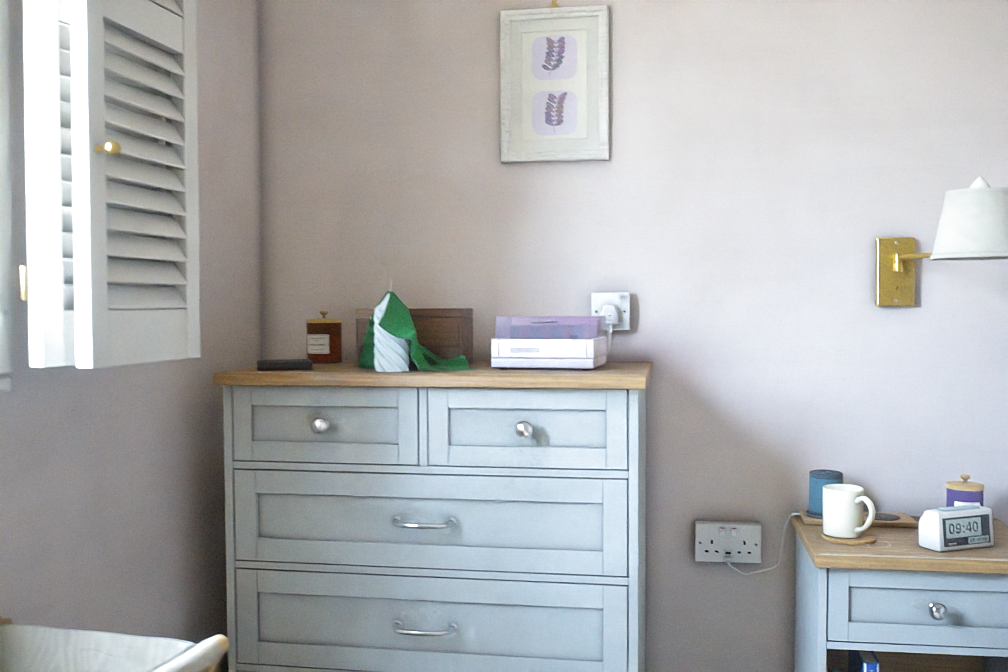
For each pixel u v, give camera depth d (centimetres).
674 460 223.4
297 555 191.2
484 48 227.6
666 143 221.3
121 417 178.3
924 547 185.8
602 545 181.6
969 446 212.4
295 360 201.1
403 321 189.9
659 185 221.9
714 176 219.7
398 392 186.5
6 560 147.2
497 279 229.0
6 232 142.3
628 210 223.2
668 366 222.9
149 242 155.8
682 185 221.0
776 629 220.8
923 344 213.3
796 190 216.8
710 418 221.7
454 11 228.5
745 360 220.0
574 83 223.7
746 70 217.7
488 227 228.9
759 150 217.8
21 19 150.3
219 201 216.7
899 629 180.0
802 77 215.7
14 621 148.9
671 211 221.6
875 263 214.5
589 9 221.3
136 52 149.5
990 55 208.9
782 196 217.3
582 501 181.2
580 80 223.5
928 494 214.2
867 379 215.6
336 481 189.3
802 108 215.9
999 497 211.7
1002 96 208.8
